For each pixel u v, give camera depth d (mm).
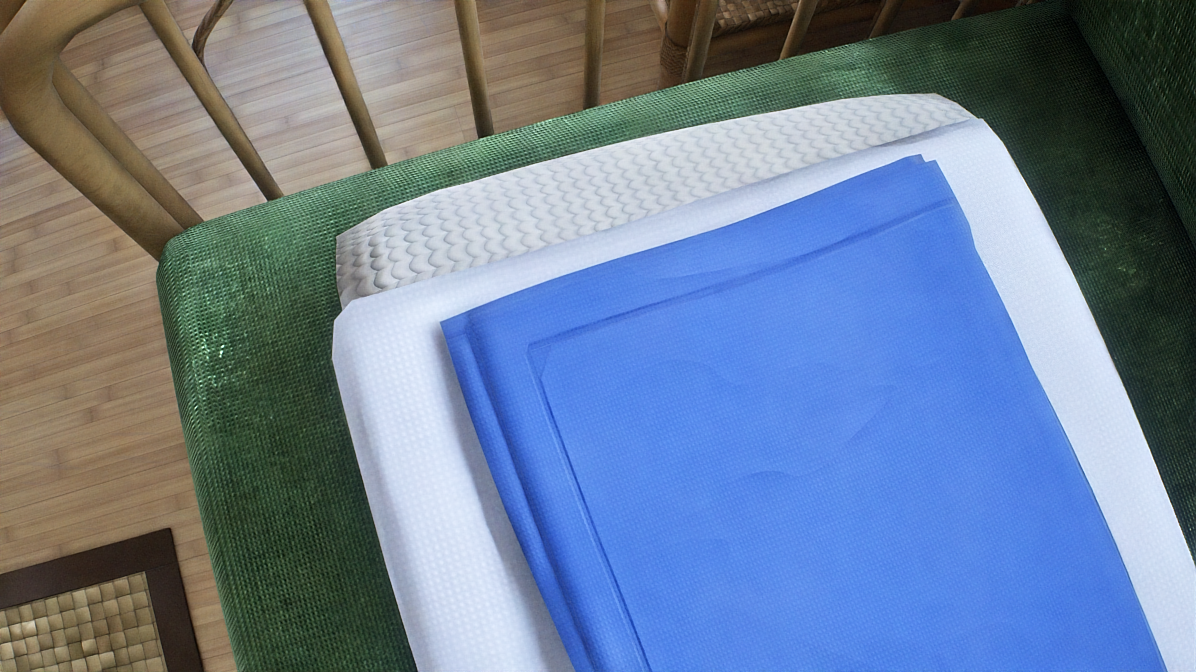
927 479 313
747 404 321
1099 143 514
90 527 849
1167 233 496
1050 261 355
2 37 348
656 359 326
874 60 527
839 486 312
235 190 958
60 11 334
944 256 333
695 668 294
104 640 812
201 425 462
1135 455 331
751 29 801
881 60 527
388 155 970
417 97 992
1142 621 293
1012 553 305
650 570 304
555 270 351
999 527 308
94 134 456
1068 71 529
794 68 528
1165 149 475
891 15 588
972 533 307
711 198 359
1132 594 296
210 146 974
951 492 312
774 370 325
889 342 328
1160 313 481
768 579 303
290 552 441
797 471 314
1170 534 321
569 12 1026
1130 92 490
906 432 318
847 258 338
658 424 319
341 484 451
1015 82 525
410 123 982
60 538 845
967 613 299
